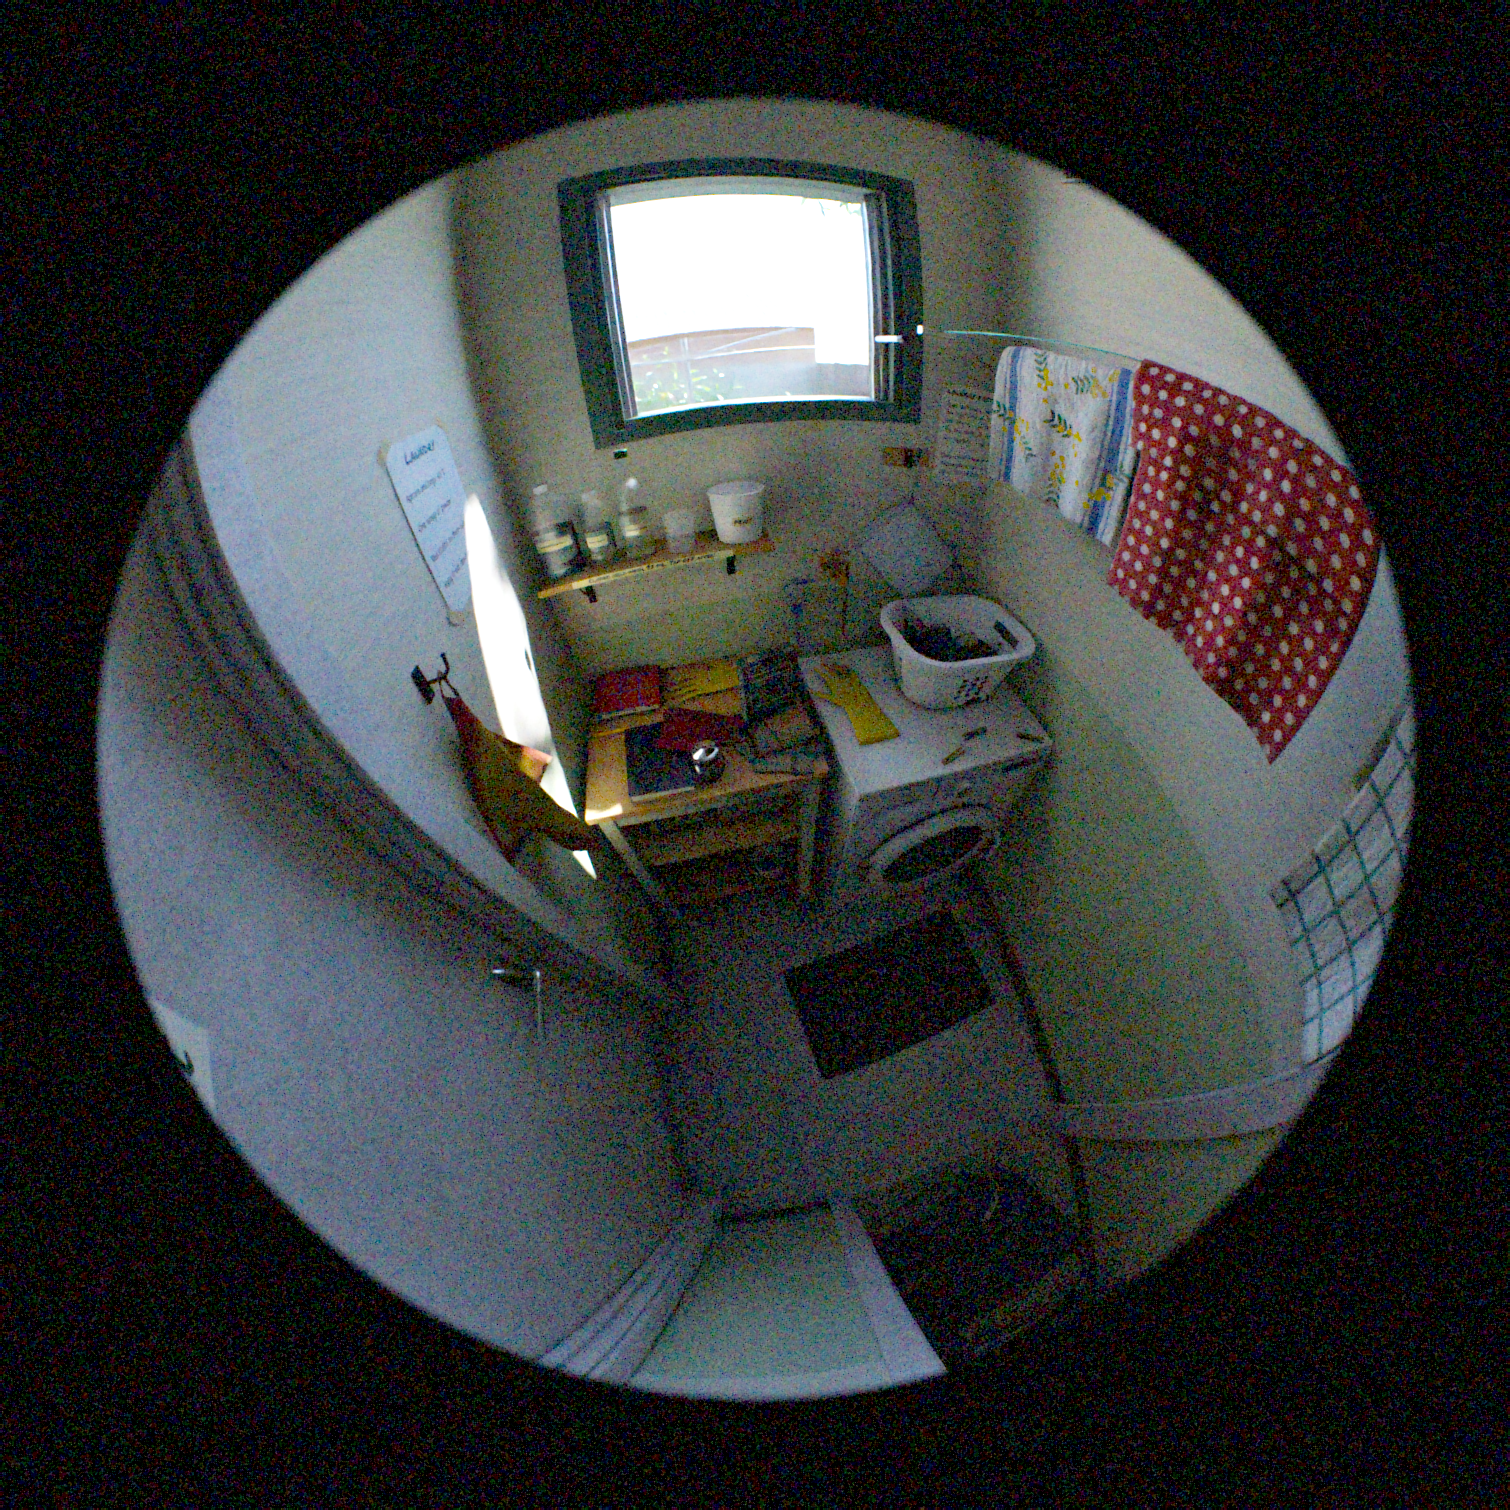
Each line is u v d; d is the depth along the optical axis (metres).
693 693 1.166
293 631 0.202
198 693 0.121
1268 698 0.244
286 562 0.190
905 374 0.715
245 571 0.132
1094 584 0.740
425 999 0.354
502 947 0.580
